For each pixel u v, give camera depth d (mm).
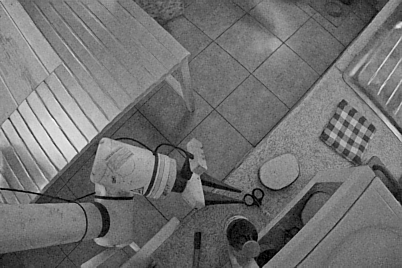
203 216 691
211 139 1593
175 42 901
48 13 931
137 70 884
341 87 751
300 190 702
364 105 743
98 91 872
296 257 429
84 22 919
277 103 1631
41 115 858
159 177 540
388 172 634
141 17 919
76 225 481
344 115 730
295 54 1689
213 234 683
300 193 669
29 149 837
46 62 891
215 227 686
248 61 1677
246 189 703
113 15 927
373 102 742
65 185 1542
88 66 887
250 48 1693
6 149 837
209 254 674
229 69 1667
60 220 449
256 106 1628
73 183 1545
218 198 615
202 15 1734
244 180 706
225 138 1595
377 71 766
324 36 1716
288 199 698
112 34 921
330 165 713
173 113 1619
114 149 514
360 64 762
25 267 1447
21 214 381
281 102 1633
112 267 1462
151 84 875
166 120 1612
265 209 694
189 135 1597
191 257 672
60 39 908
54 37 910
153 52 895
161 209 1525
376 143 723
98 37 907
